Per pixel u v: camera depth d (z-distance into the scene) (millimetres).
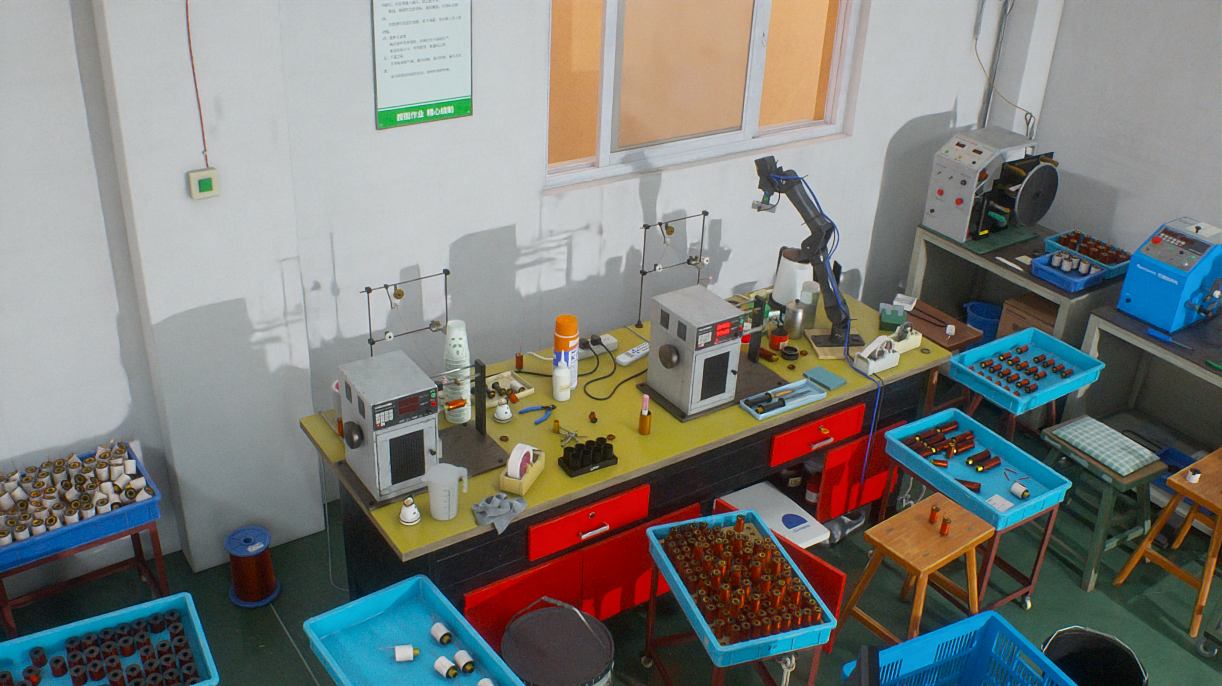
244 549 3770
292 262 3687
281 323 3759
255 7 3259
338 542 4181
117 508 3415
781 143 5075
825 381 3858
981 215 5108
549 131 6306
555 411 3626
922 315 4936
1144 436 4954
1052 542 4280
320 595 3922
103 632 2915
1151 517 4574
